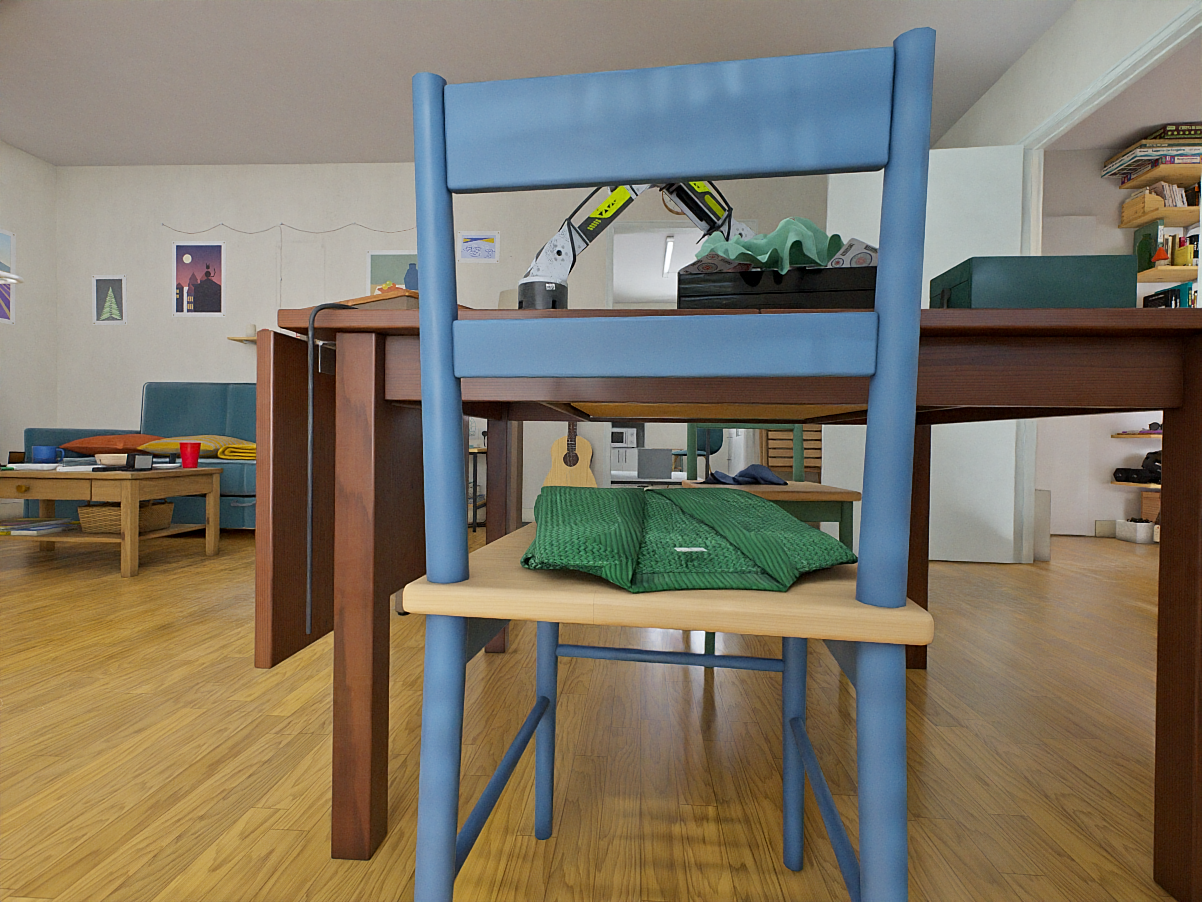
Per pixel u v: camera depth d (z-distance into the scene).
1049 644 1.652
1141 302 3.674
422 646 1.559
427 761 0.452
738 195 3.822
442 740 0.452
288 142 3.721
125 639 1.589
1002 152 2.753
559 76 0.405
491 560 0.544
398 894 0.711
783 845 0.772
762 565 0.473
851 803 0.904
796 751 0.753
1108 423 3.695
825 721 1.169
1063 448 3.695
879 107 0.376
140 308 4.091
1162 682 0.742
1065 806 0.907
